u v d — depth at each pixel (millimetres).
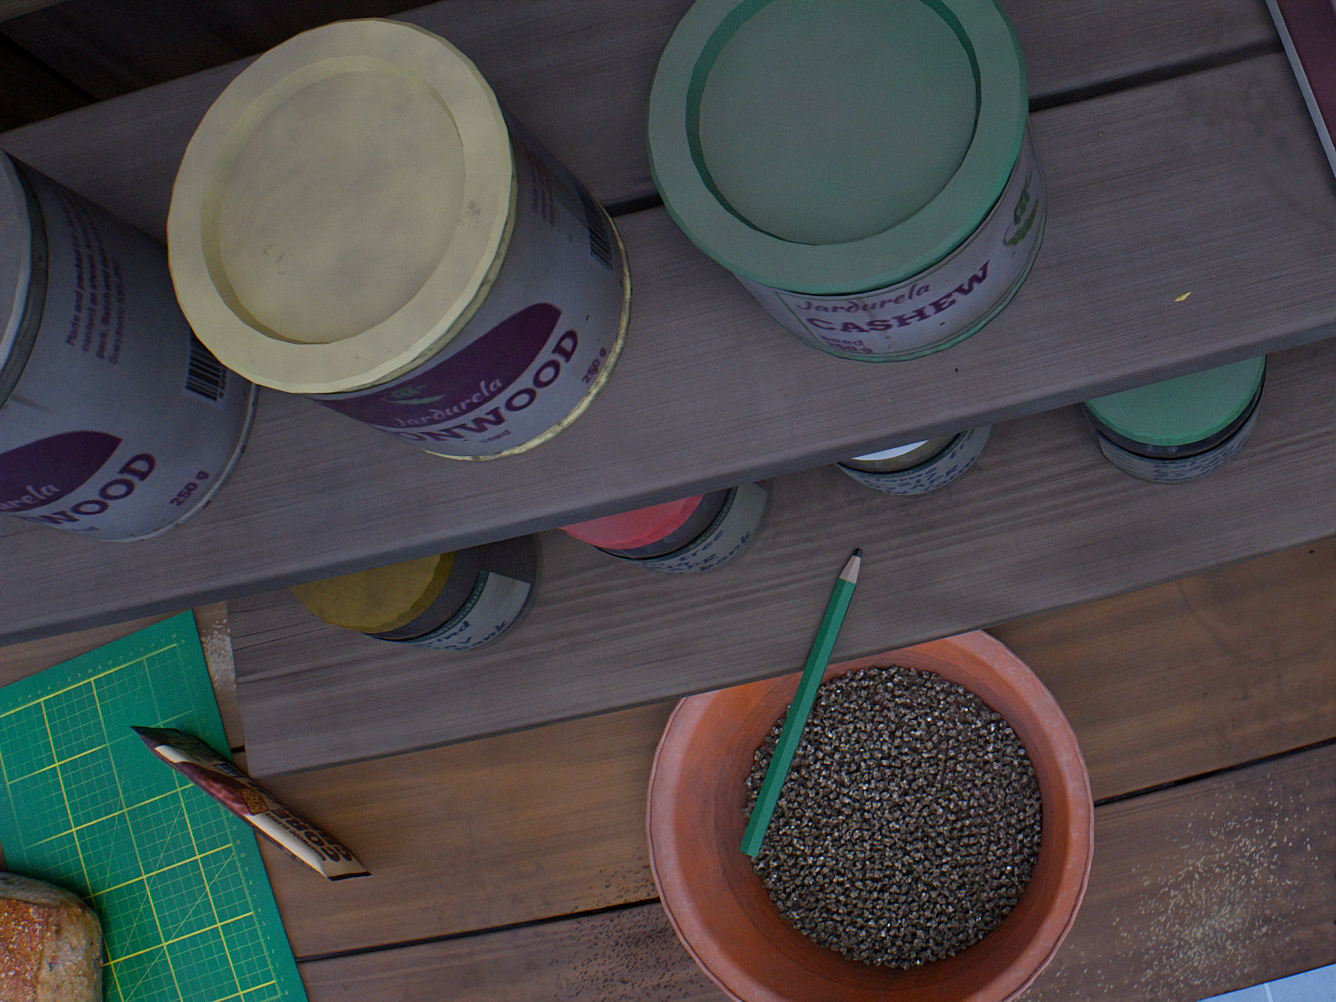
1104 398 645
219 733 997
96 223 399
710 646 720
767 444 464
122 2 489
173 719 999
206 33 523
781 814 987
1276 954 970
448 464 460
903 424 467
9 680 1006
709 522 697
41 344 359
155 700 1003
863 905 960
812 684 706
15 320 346
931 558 737
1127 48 508
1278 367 769
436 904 967
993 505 746
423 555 465
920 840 989
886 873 967
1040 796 995
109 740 991
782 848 981
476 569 665
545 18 511
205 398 435
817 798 989
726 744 964
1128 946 971
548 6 512
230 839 972
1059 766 925
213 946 945
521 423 441
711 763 951
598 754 1007
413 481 458
